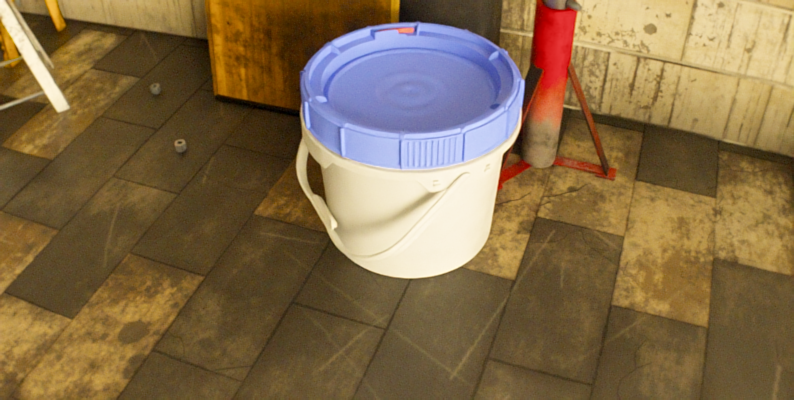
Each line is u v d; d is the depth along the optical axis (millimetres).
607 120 1414
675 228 1184
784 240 1157
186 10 1634
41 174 1313
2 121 1449
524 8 1350
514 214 1216
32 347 1012
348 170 1006
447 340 1024
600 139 1368
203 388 965
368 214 1041
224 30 1392
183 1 1621
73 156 1352
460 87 1059
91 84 1544
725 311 1048
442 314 1059
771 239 1159
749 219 1197
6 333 1031
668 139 1367
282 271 1127
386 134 925
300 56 1364
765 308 1049
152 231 1196
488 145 970
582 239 1169
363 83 1070
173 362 997
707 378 960
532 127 1255
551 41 1140
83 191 1275
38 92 1437
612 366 983
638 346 1006
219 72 1450
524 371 981
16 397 946
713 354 990
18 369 982
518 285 1099
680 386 953
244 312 1066
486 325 1043
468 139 940
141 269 1131
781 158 1322
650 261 1129
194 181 1291
